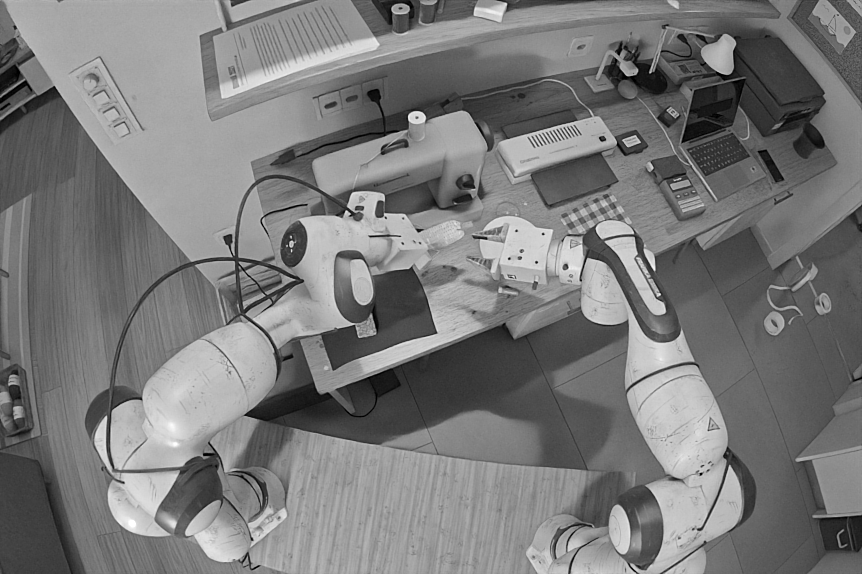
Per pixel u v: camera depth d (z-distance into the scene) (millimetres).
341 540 1028
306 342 1090
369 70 1172
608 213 1267
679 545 456
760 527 1559
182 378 472
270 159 1286
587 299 770
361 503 1070
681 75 1529
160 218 1301
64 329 1769
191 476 454
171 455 460
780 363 1877
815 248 2159
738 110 1503
